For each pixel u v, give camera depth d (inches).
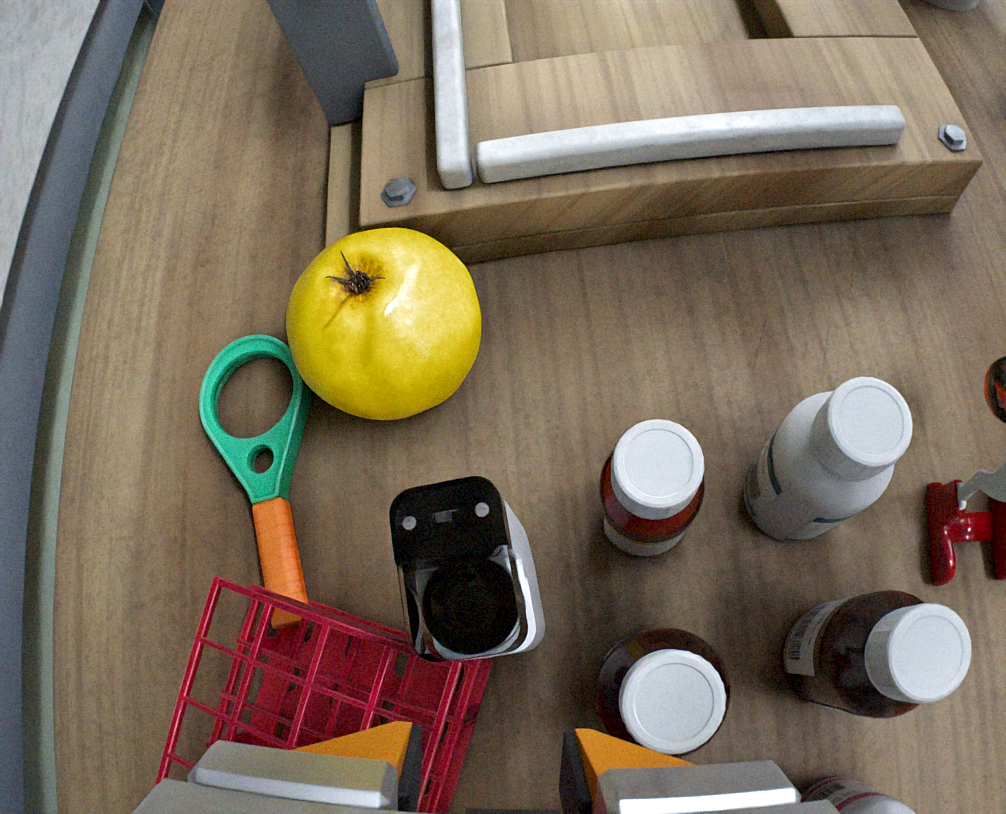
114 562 13.36
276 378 14.25
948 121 12.05
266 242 15.50
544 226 13.44
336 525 13.01
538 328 13.82
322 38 12.89
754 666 11.14
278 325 14.68
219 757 3.38
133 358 14.98
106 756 11.94
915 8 15.69
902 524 11.54
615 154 12.11
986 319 12.56
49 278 15.63
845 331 12.93
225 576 12.95
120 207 16.72
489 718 11.47
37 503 15.86
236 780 3.21
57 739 12.16
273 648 12.03
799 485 9.21
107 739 12.06
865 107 11.55
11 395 13.93
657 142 11.88
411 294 10.91
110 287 15.82
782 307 13.28
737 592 11.62
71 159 16.61
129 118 17.96
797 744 10.55
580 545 12.29
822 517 9.50
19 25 13.44
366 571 12.64
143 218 16.42
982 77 14.65
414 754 4.41
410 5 14.94
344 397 11.42
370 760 3.59
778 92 12.73
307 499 13.26
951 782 9.78
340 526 13.00
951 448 11.84
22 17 13.52
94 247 19.49
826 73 12.78
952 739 10.05
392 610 12.33
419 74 14.05
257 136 16.75
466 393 13.56
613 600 11.89
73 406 14.81
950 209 13.31
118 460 14.15
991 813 9.43
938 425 12.02
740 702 10.97
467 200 12.72
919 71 12.56
